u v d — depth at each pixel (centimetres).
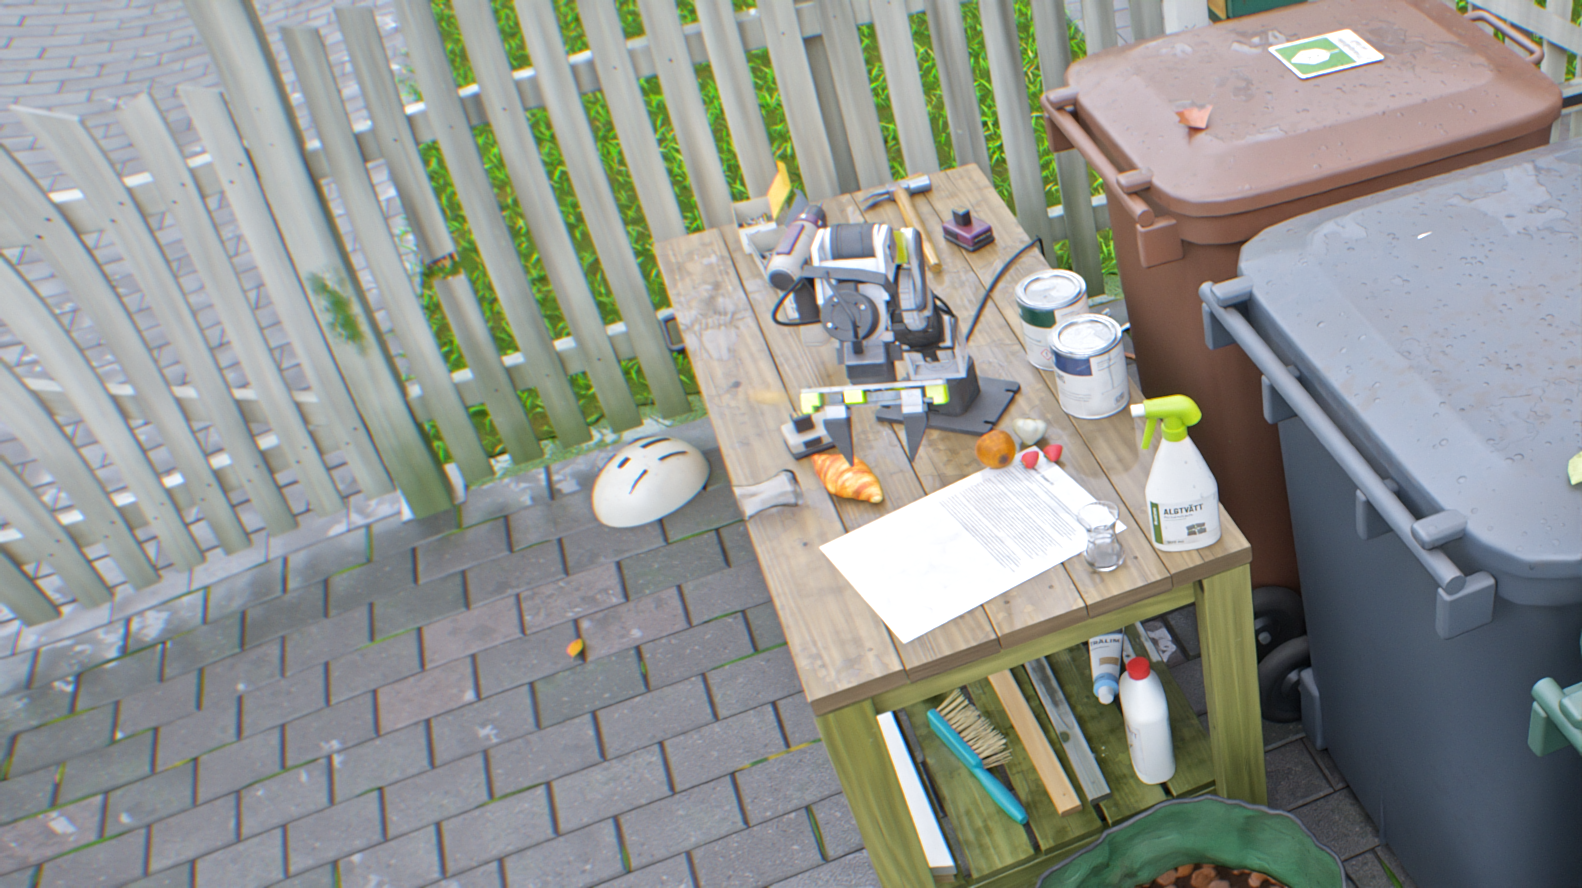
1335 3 254.4
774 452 213.4
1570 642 170.8
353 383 292.4
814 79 309.6
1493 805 197.7
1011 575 194.0
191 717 275.3
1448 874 221.8
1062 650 254.5
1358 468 170.8
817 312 223.9
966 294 242.9
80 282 251.6
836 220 260.6
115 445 272.5
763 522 202.3
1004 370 227.5
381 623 294.8
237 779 264.1
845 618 188.7
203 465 286.0
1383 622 202.7
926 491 206.9
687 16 514.4
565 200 420.6
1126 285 264.2
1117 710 244.4
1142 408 182.6
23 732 272.2
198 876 247.3
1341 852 252.7
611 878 250.6
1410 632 193.8
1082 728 241.7
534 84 277.9
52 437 265.1
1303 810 259.2
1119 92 234.0
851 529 201.1
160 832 254.1
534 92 278.8
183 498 289.3
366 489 310.6
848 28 299.8
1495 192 205.1
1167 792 263.0
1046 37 321.1
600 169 292.8
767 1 288.7
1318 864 195.9
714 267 249.9
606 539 312.7
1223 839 208.4
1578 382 172.6
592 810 260.5
